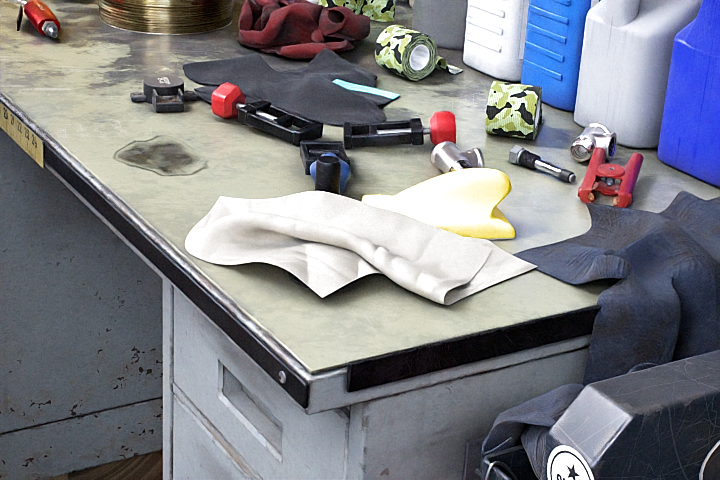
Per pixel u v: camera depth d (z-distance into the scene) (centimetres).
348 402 97.0
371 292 107.0
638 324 106.3
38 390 209.5
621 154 141.1
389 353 97.1
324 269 106.1
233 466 121.7
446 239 114.7
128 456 222.5
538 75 155.6
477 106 153.8
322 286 104.5
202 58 165.6
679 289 110.0
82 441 216.9
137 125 141.1
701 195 131.2
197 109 147.2
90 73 157.2
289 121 140.9
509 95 141.2
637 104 140.6
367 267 107.8
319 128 139.7
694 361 62.0
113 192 123.7
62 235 202.0
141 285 212.1
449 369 100.9
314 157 128.1
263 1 171.8
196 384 126.3
